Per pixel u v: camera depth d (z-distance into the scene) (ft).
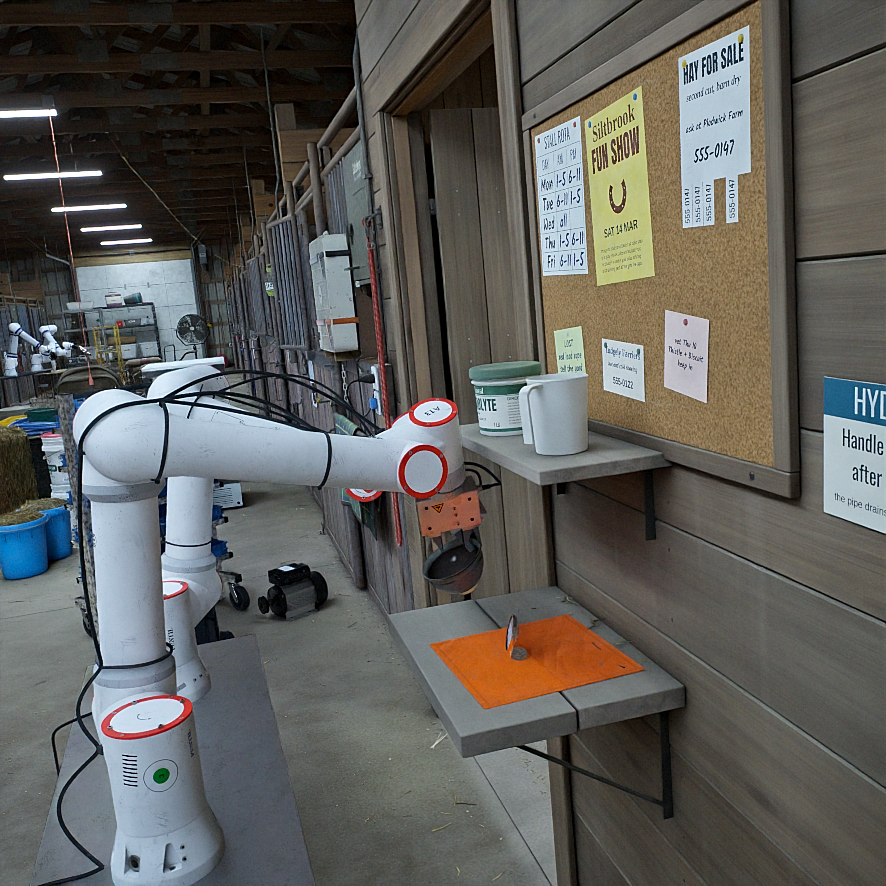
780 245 3.106
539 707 4.218
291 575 13.876
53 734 5.283
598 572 5.206
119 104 27.420
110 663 4.050
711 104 3.425
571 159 4.738
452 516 4.932
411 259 9.327
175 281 77.957
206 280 79.134
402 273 9.365
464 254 9.343
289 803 4.252
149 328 77.918
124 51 41.652
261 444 3.786
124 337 75.549
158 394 5.256
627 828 5.279
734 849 4.078
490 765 9.093
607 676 4.475
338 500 15.936
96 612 13.297
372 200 10.293
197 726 5.136
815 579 3.244
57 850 4.040
